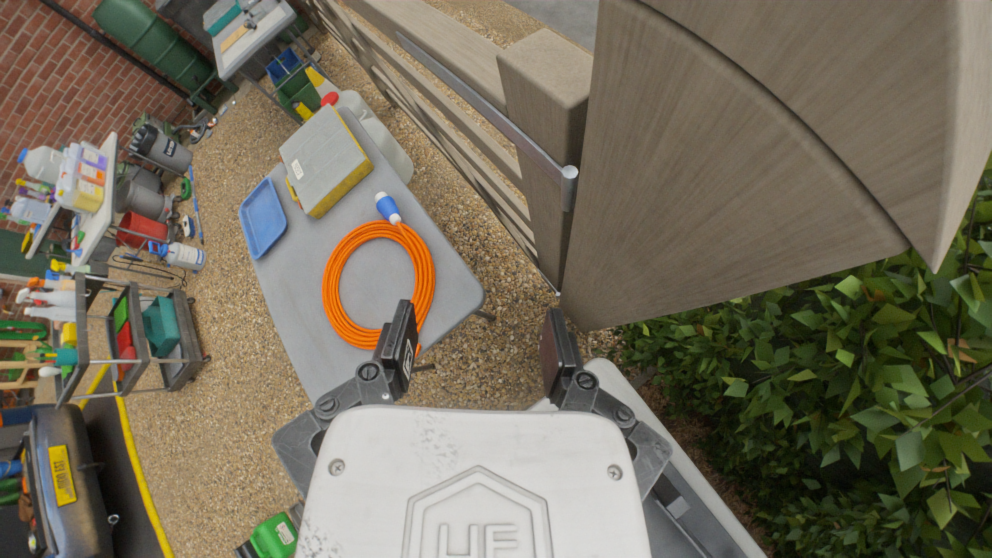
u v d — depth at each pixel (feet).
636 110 0.494
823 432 1.052
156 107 6.508
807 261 0.361
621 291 1.383
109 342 3.919
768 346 1.037
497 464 0.254
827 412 1.078
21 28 2.879
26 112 3.819
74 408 4.827
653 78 0.403
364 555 0.174
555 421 0.300
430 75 5.982
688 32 0.300
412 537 0.191
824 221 0.298
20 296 2.337
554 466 0.259
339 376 2.350
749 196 0.399
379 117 5.926
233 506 4.645
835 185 0.257
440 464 0.247
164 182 7.214
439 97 2.276
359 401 0.350
